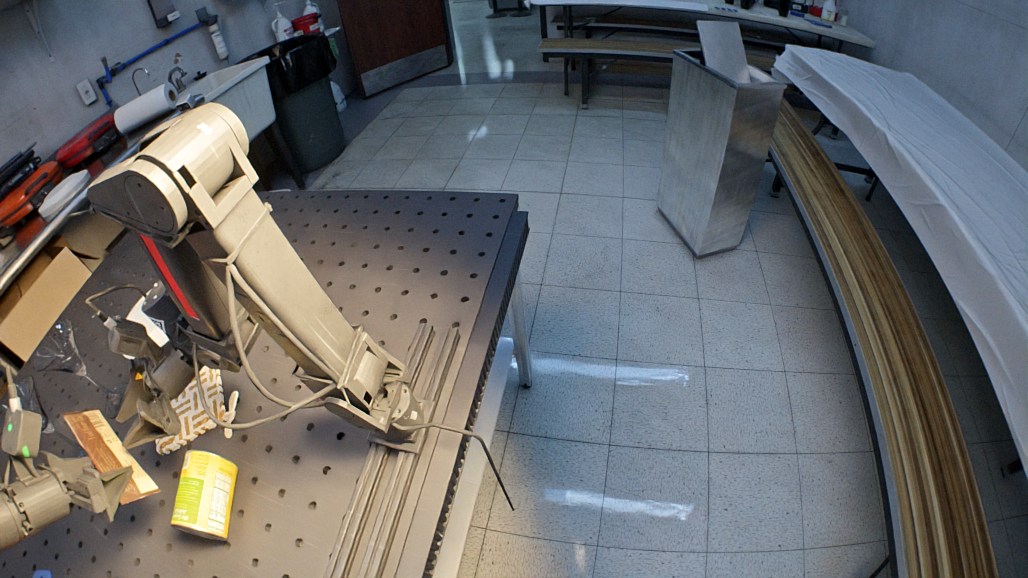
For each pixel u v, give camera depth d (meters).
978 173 0.784
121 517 0.389
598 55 2.384
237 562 0.372
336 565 0.368
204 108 0.229
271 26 2.334
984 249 0.561
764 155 1.313
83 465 0.306
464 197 0.833
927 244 0.756
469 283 0.668
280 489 0.445
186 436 0.485
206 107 0.230
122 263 0.838
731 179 1.358
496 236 0.741
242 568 0.367
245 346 0.398
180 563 0.359
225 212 0.237
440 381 0.530
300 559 0.383
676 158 1.575
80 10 1.008
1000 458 0.808
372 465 0.453
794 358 1.278
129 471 0.327
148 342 0.370
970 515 0.463
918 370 0.721
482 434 0.991
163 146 0.194
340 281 0.698
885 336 0.804
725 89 1.145
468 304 0.638
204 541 0.386
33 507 0.195
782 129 1.537
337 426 0.509
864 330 0.827
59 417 0.504
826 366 1.234
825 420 1.101
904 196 0.854
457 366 0.564
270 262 0.284
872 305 0.874
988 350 0.517
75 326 0.684
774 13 2.154
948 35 1.279
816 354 1.274
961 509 0.479
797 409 1.148
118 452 0.347
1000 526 0.663
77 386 0.558
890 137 0.886
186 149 0.204
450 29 3.937
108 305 0.724
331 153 2.481
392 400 0.421
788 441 1.081
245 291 0.257
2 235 0.806
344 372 0.349
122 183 0.188
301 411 0.526
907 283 1.429
